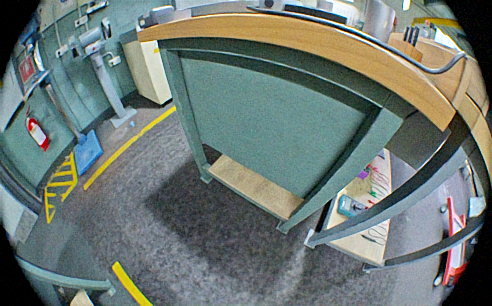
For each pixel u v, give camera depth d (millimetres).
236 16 157
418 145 453
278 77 280
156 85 1267
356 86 164
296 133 350
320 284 533
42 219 472
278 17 133
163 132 1236
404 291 287
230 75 346
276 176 524
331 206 663
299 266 616
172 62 382
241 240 720
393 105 139
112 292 399
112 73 1214
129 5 853
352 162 247
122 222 721
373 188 673
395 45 156
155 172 976
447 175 92
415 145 469
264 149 465
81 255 481
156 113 1425
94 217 697
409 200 185
